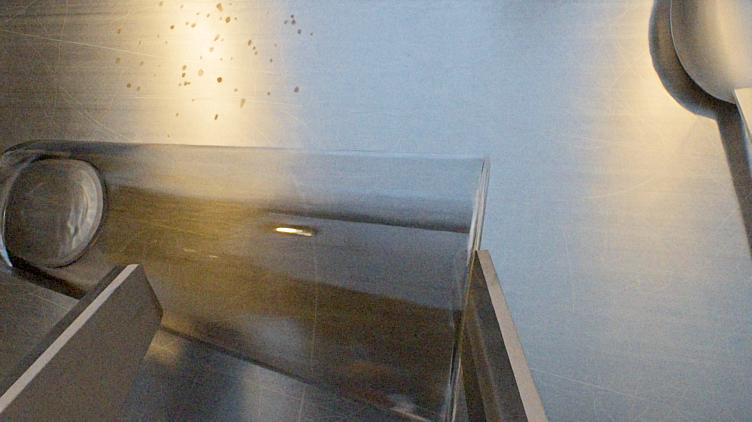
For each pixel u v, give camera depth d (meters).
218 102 0.202
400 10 0.190
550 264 0.164
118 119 0.211
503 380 0.075
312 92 0.193
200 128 0.202
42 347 0.093
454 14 0.185
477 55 0.180
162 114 0.207
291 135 0.192
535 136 0.171
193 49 0.208
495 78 0.178
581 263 0.162
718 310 0.151
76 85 0.219
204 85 0.204
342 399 0.172
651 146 0.163
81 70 0.220
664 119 0.163
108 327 0.107
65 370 0.094
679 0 0.161
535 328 0.162
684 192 0.158
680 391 0.150
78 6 0.226
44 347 0.093
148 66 0.212
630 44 0.169
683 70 0.164
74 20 0.225
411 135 0.181
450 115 0.179
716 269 0.153
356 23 0.193
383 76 0.187
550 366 0.159
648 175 0.161
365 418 0.169
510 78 0.176
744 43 0.158
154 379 0.189
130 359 0.115
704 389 0.149
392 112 0.184
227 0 0.208
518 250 0.167
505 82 0.177
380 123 0.185
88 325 0.101
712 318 0.151
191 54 0.208
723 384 0.148
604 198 0.163
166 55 0.211
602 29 0.172
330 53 0.194
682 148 0.160
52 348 0.093
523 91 0.175
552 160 0.169
